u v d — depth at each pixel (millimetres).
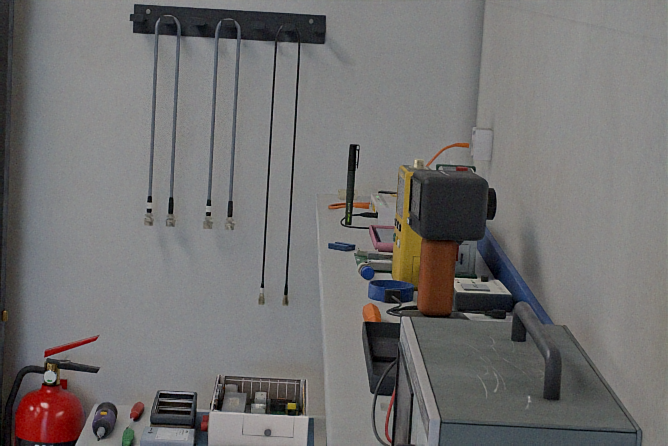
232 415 3102
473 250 2516
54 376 3490
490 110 3298
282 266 3592
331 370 1919
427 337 1335
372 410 1684
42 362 3614
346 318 2205
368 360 1894
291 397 3389
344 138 3552
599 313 2042
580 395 1180
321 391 3636
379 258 2647
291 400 3347
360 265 2506
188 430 3151
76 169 3552
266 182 3563
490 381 1204
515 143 2900
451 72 3535
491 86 3304
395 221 2461
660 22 1790
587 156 2186
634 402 1813
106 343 3610
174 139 3499
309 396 3637
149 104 3533
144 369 3621
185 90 3530
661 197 1737
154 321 3605
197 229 3576
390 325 2090
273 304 3604
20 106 3529
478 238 2104
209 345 3615
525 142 2776
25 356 3611
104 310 3599
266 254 3587
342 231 2919
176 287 3594
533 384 1203
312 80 3532
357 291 2392
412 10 3514
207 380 3627
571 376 1234
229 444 3110
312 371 3628
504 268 2464
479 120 3484
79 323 3602
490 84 3323
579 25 2306
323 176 3564
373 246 2783
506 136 3028
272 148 3553
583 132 2226
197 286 3595
